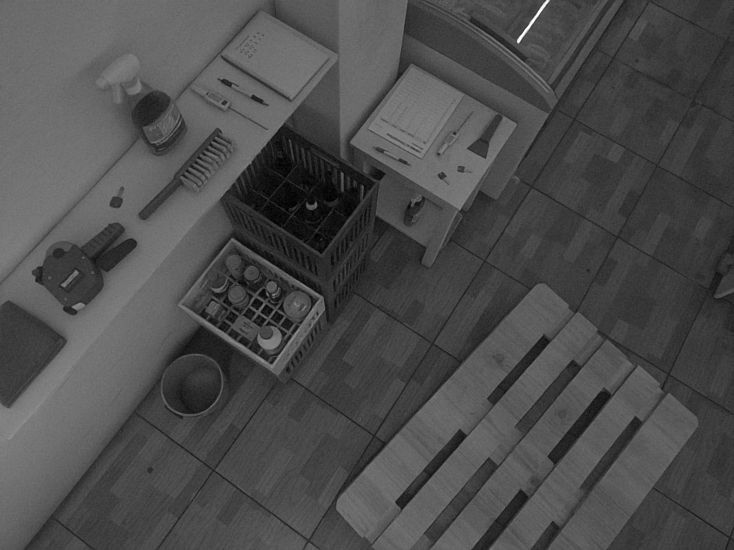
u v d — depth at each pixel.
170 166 1.247
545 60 2.012
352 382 2.255
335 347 2.298
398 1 1.607
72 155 1.119
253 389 2.228
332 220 1.849
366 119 1.970
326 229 1.848
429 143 1.868
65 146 1.090
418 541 1.971
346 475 2.140
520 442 2.072
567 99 2.748
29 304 1.133
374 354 2.296
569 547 1.965
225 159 1.247
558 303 2.255
